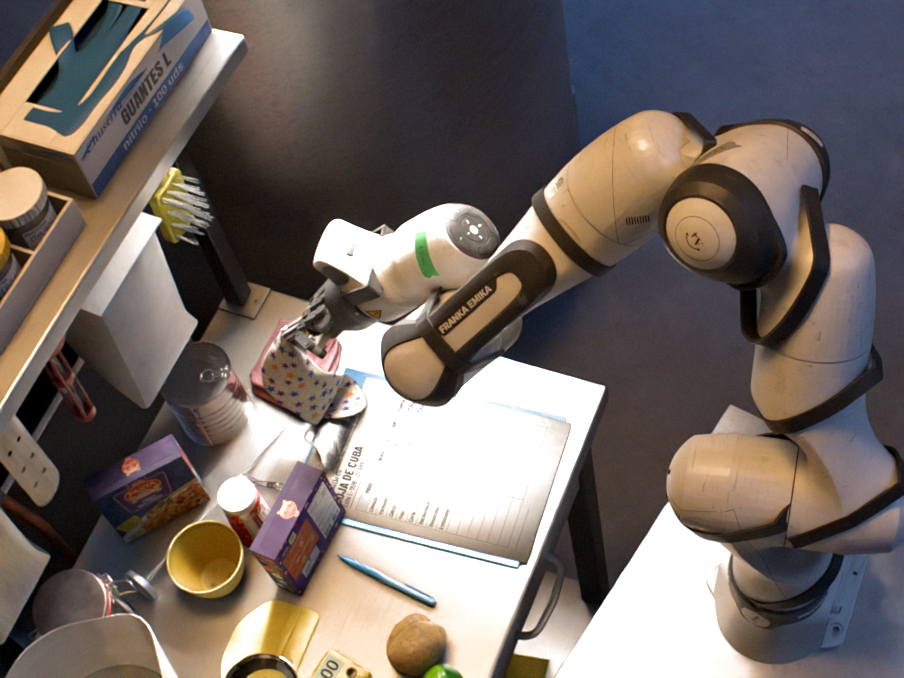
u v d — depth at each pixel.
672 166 1.276
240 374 1.906
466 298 1.366
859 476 1.321
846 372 1.270
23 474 1.491
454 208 1.467
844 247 1.238
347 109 1.952
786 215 1.224
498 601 1.699
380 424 1.849
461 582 1.715
